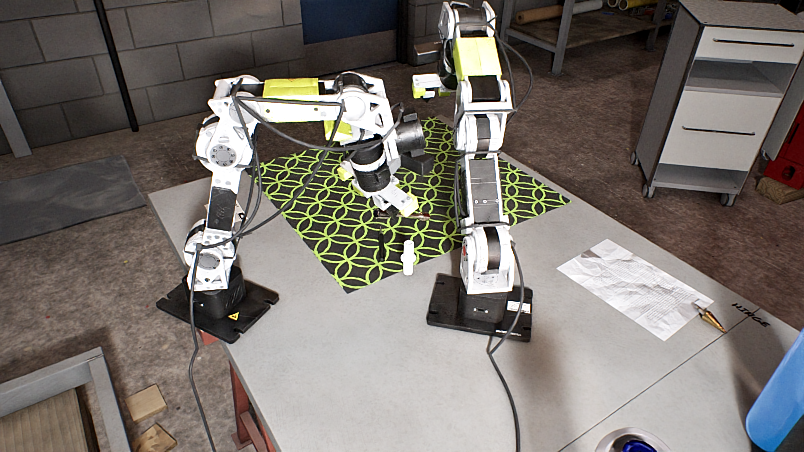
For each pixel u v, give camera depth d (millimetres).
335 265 1082
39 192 2683
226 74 3445
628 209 2686
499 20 4479
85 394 1749
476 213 919
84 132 3154
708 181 2695
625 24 4535
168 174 2857
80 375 1519
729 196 2678
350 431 785
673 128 2512
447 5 958
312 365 880
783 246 2469
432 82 1099
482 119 906
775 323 980
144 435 1617
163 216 1205
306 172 1371
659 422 809
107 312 2044
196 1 3135
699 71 2548
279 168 1384
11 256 2293
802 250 2448
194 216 1207
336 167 1394
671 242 2475
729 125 2463
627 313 991
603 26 4473
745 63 2653
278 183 1325
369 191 886
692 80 2452
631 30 4399
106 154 3015
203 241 863
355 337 931
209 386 1785
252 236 1153
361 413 810
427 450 764
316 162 1413
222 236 862
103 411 1380
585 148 3198
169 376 1813
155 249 2352
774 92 2357
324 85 790
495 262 893
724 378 877
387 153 831
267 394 833
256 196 1278
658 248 1151
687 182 2683
